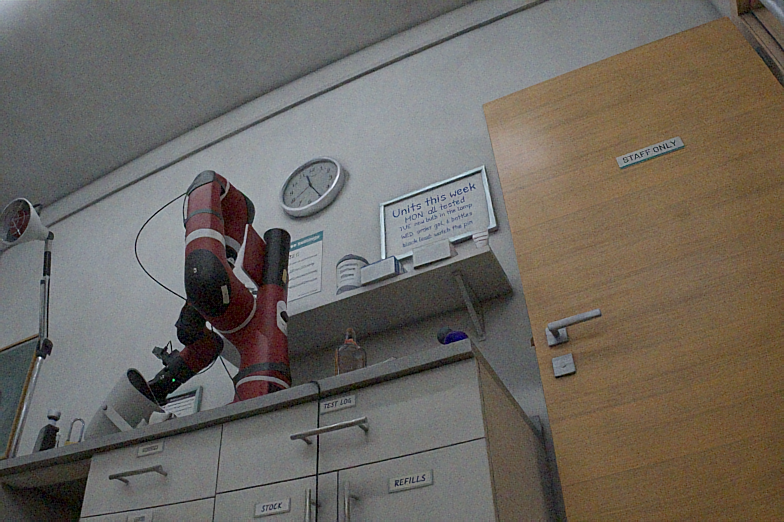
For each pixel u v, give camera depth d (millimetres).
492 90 2538
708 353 1391
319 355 2134
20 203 2378
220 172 3115
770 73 1757
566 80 2141
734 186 1605
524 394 1720
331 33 3116
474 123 2467
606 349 1518
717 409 1309
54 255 3476
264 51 3175
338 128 2866
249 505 1237
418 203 2333
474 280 1881
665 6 2377
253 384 1498
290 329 2041
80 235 3455
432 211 2277
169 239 2977
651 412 1377
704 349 1401
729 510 1177
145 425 1533
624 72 2039
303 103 3138
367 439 1209
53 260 3447
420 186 2394
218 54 3170
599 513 1301
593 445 1396
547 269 1733
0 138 3473
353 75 3039
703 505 1208
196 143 3418
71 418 2548
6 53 3039
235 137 3252
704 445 1278
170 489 1352
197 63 3203
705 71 1880
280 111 3176
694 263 1537
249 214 1935
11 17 2881
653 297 1538
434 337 1968
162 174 3395
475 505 1038
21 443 2616
